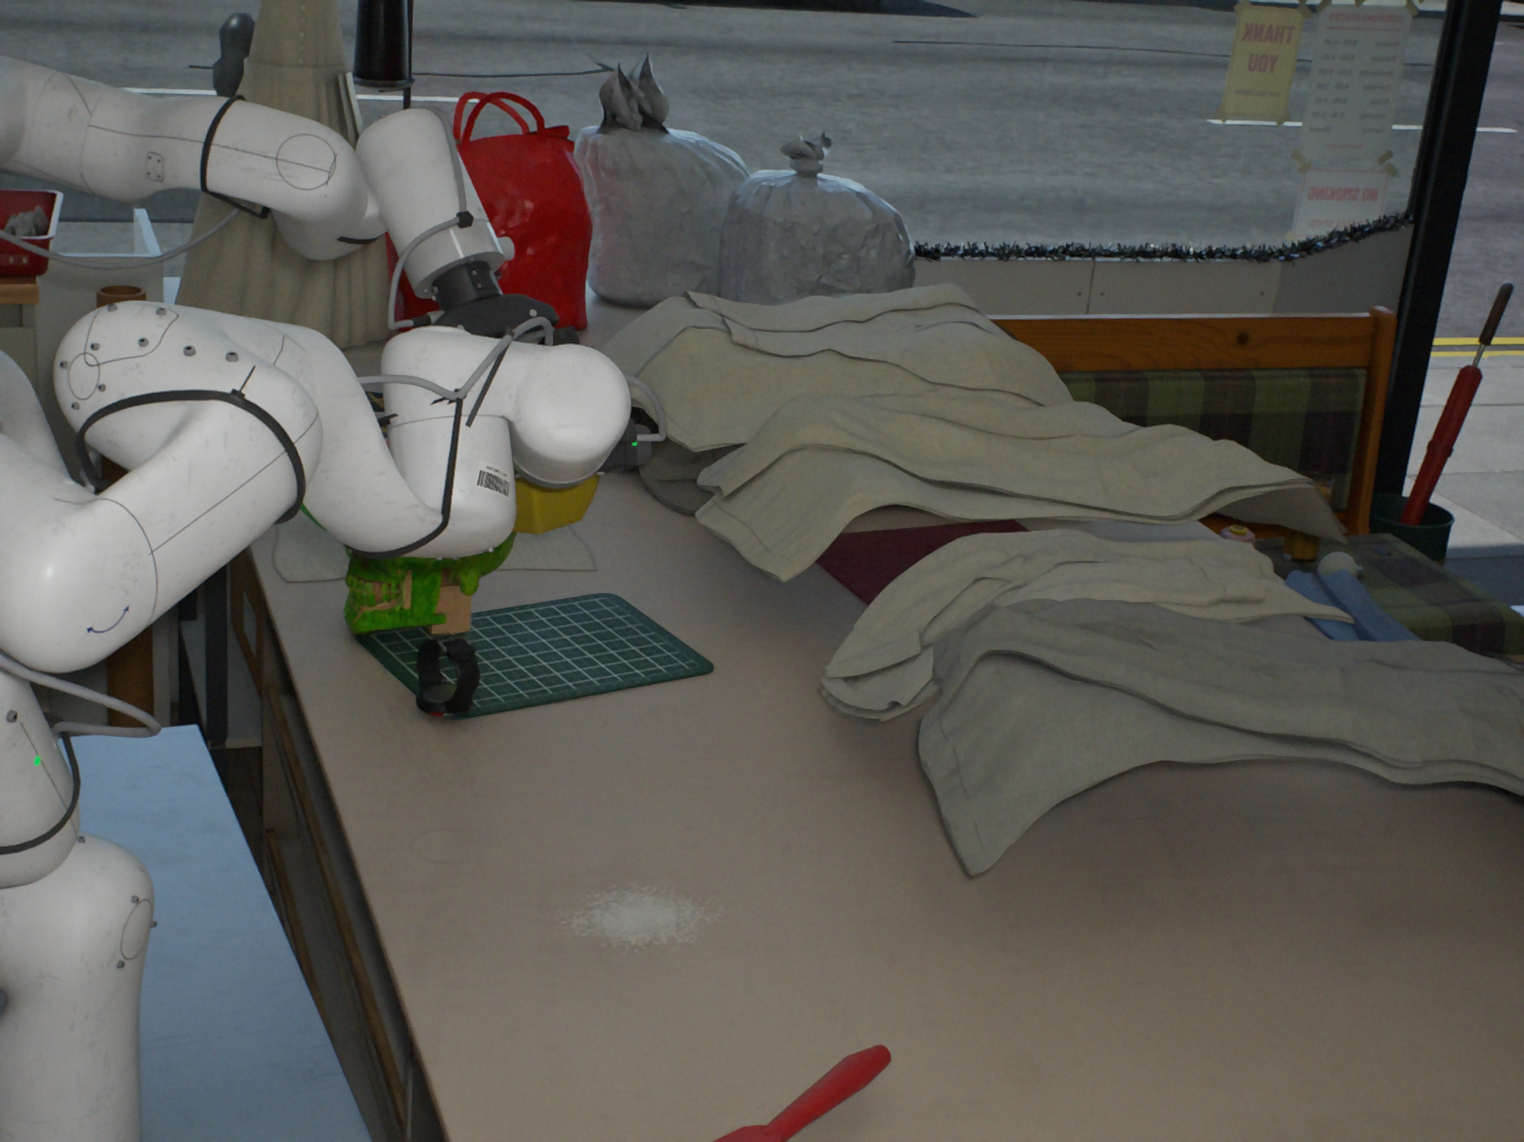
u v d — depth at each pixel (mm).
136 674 3229
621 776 1904
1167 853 1856
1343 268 4099
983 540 2043
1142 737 1611
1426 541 3965
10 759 1096
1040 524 2628
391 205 1645
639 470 2632
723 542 2476
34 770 1117
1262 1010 1632
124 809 1910
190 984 1662
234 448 1036
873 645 2017
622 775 1906
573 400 1317
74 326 1092
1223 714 1659
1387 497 4113
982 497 2216
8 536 985
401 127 1643
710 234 3525
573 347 1326
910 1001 1602
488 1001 1554
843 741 2009
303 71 3050
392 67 3371
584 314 3383
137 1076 1287
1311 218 4293
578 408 1317
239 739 3262
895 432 2299
